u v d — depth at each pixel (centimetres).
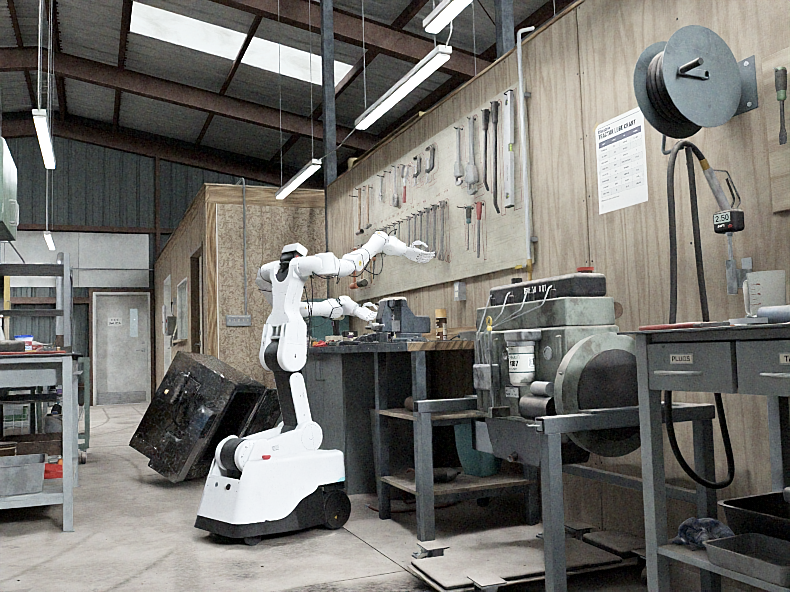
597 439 231.4
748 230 239.9
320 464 343.6
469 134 406.3
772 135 229.4
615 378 233.5
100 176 1363.2
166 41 1005.8
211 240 747.5
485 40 893.0
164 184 1407.9
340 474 349.6
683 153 266.6
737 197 244.0
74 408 488.9
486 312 291.3
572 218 329.0
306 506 333.9
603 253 309.0
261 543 328.6
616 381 233.6
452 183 434.8
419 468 301.1
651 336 203.7
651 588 200.4
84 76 1046.1
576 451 259.8
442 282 447.5
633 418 228.9
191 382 476.0
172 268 1063.5
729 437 247.2
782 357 162.3
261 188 772.3
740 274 236.1
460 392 429.8
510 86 374.0
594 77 314.1
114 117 1279.8
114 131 1359.4
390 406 444.1
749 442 239.5
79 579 281.2
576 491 326.3
